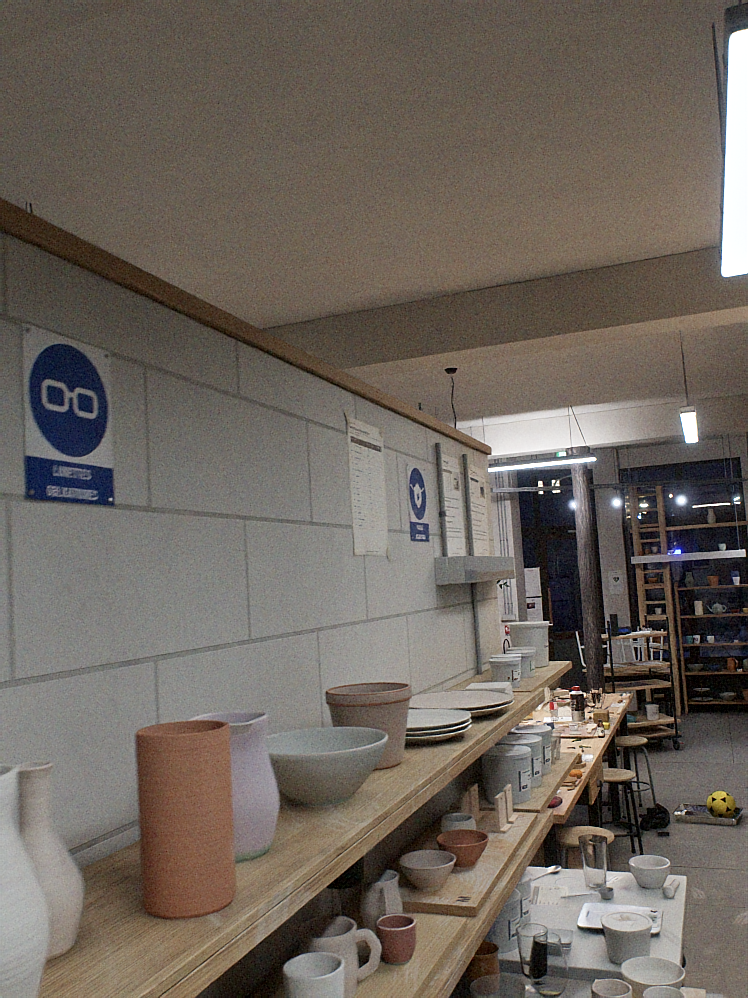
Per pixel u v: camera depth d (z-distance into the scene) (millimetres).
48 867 721
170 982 650
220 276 4113
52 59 2358
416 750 1506
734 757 7956
